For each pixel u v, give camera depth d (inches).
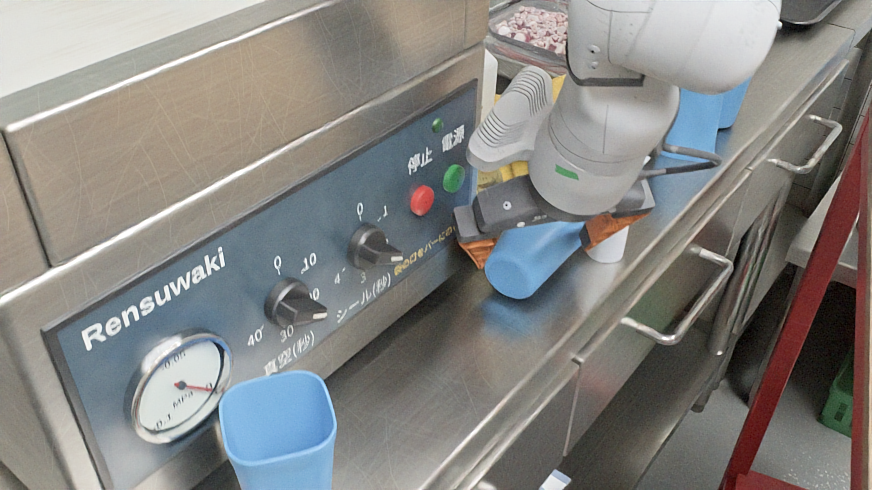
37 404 15.38
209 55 15.29
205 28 15.94
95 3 21.54
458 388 24.16
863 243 31.15
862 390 24.67
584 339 27.61
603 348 28.87
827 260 43.53
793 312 46.22
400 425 22.98
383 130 20.75
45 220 13.86
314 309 19.48
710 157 20.69
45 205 13.75
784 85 41.23
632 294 30.39
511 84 22.41
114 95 13.98
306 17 16.94
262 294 19.22
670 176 33.98
